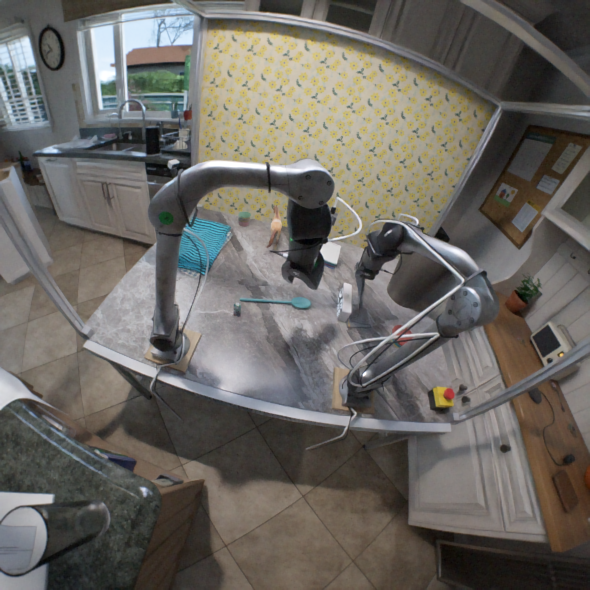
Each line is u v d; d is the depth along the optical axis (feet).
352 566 2.131
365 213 3.617
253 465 3.166
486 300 0.856
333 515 2.741
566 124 2.132
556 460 1.240
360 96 2.359
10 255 3.530
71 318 1.611
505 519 1.255
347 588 1.873
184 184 0.895
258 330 2.410
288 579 1.927
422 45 2.439
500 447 1.703
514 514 1.210
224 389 1.885
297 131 2.851
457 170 2.749
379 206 3.480
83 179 4.570
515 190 3.537
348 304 2.684
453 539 2.392
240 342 2.260
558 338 2.053
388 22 2.305
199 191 0.944
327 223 1.189
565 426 1.539
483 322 0.864
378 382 1.710
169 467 2.799
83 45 3.318
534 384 1.242
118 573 0.472
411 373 2.391
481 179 4.677
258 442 3.464
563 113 1.057
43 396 2.738
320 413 1.916
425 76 1.966
